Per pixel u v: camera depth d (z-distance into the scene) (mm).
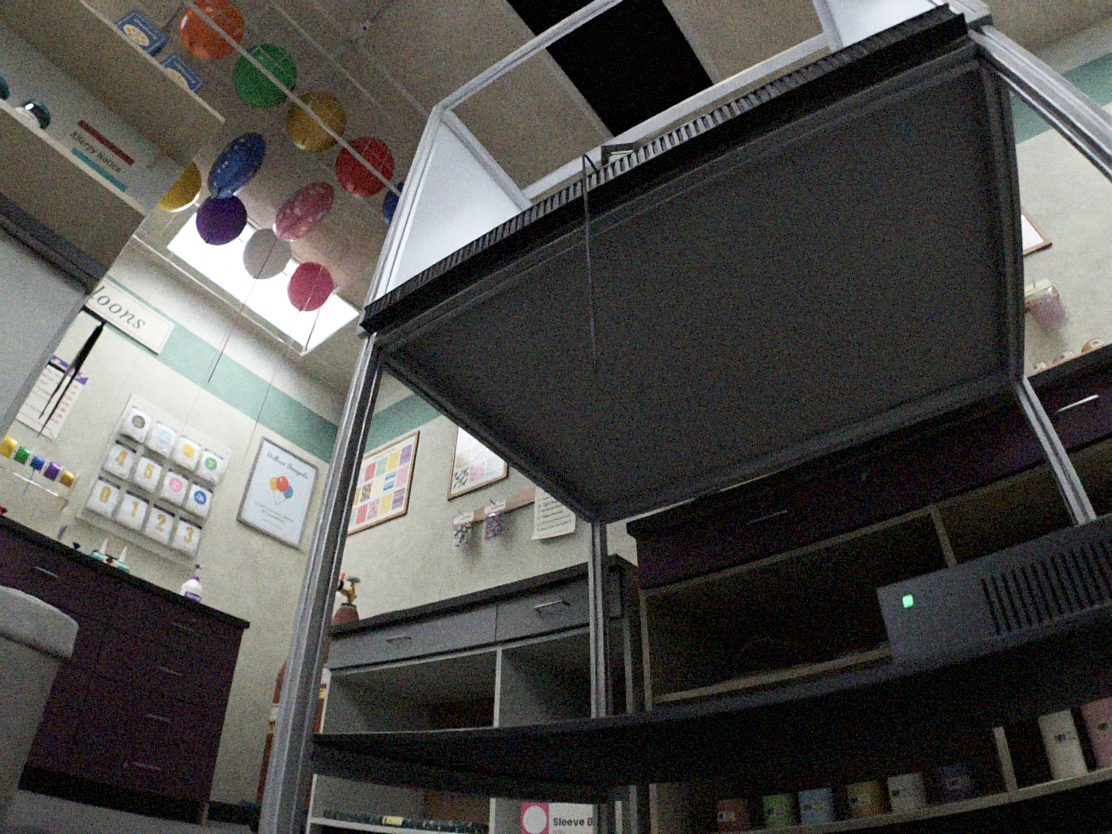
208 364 3470
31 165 1118
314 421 4046
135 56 1429
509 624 1720
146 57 1438
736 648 1827
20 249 772
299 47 2394
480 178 1733
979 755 1244
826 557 1349
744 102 708
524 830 1405
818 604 1615
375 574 3180
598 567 1442
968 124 701
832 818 1090
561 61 2479
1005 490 1118
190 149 1695
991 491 1119
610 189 795
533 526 2665
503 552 2692
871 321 1012
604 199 808
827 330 1034
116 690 1906
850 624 1645
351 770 684
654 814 1200
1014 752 1194
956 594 506
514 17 2311
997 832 833
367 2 2254
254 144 2461
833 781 1435
